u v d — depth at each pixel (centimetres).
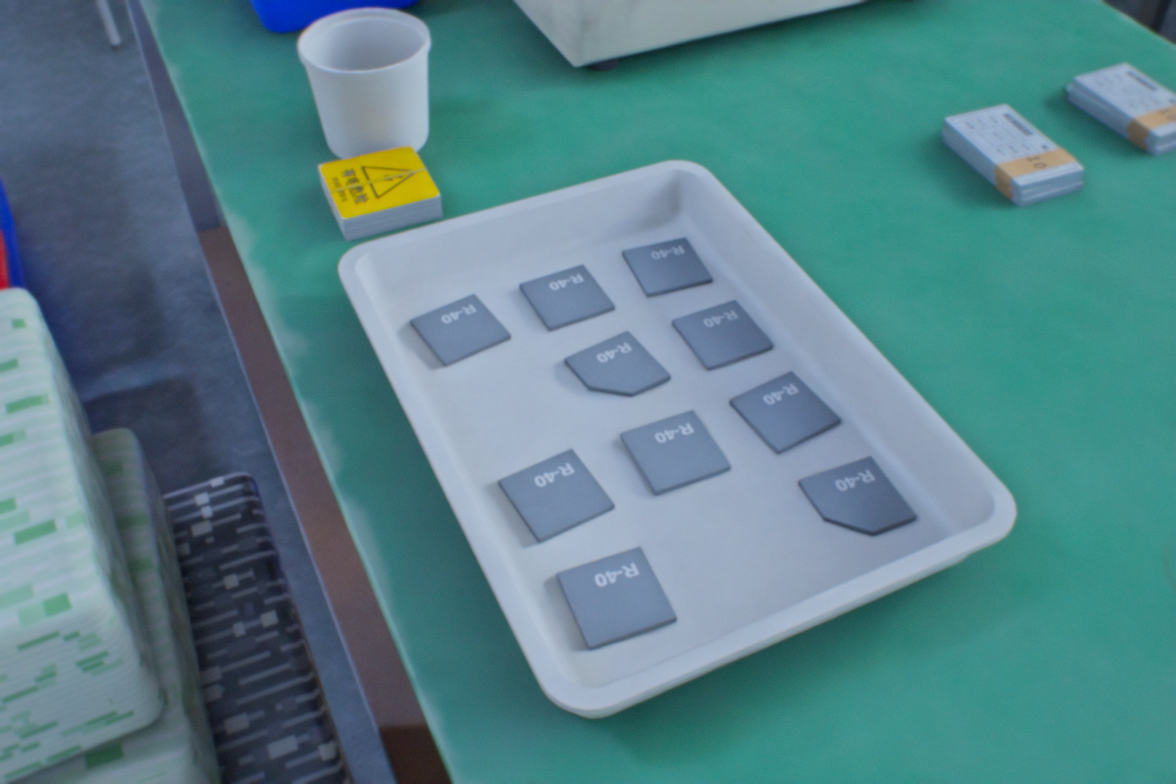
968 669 45.8
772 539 49.9
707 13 78.0
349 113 67.8
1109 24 85.3
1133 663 46.0
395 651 118.9
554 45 81.7
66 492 53.5
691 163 65.1
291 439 140.0
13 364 59.3
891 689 45.2
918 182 70.0
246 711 69.2
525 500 50.9
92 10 253.6
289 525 150.5
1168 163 72.0
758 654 46.3
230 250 166.4
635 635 46.3
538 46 81.6
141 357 173.1
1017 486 52.7
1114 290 62.9
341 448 54.0
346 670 135.2
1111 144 73.4
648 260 63.0
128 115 222.0
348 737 129.0
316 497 133.5
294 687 70.4
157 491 75.2
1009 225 67.0
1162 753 43.2
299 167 70.6
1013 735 43.7
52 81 231.4
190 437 161.5
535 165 70.9
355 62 72.5
